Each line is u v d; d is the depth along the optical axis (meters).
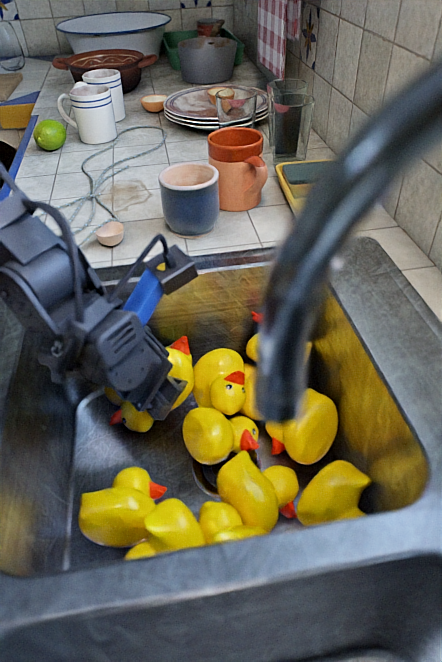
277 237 0.679
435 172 0.586
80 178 0.854
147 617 0.339
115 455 0.634
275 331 0.184
